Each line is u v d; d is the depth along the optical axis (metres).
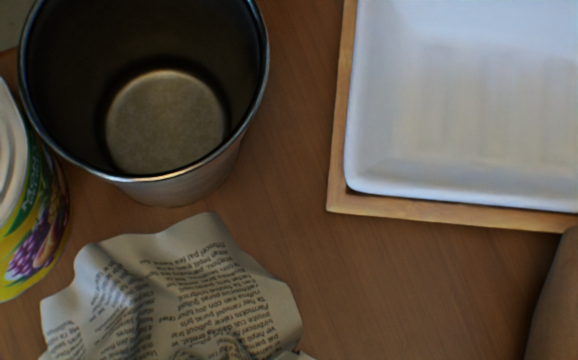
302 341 0.504
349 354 0.503
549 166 0.495
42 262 0.488
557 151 0.494
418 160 0.495
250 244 0.511
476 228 0.514
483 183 0.471
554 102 0.498
